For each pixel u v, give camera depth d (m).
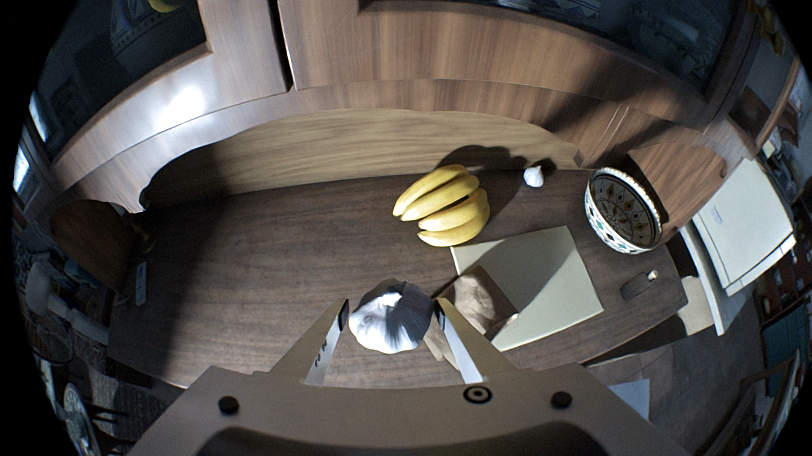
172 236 0.459
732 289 0.373
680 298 0.433
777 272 0.828
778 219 0.191
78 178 0.077
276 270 0.444
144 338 0.307
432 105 0.156
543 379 0.065
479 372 0.092
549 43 0.103
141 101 0.075
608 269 0.480
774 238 0.208
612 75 0.117
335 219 0.516
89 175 0.099
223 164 0.460
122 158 0.112
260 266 0.445
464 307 0.417
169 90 0.081
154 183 0.428
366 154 0.527
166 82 0.077
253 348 0.358
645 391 0.382
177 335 0.336
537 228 0.530
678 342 1.125
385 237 0.499
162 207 0.503
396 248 0.487
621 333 0.398
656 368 1.049
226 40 0.076
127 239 0.395
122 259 0.367
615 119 0.173
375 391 0.062
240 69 0.091
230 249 0.459
